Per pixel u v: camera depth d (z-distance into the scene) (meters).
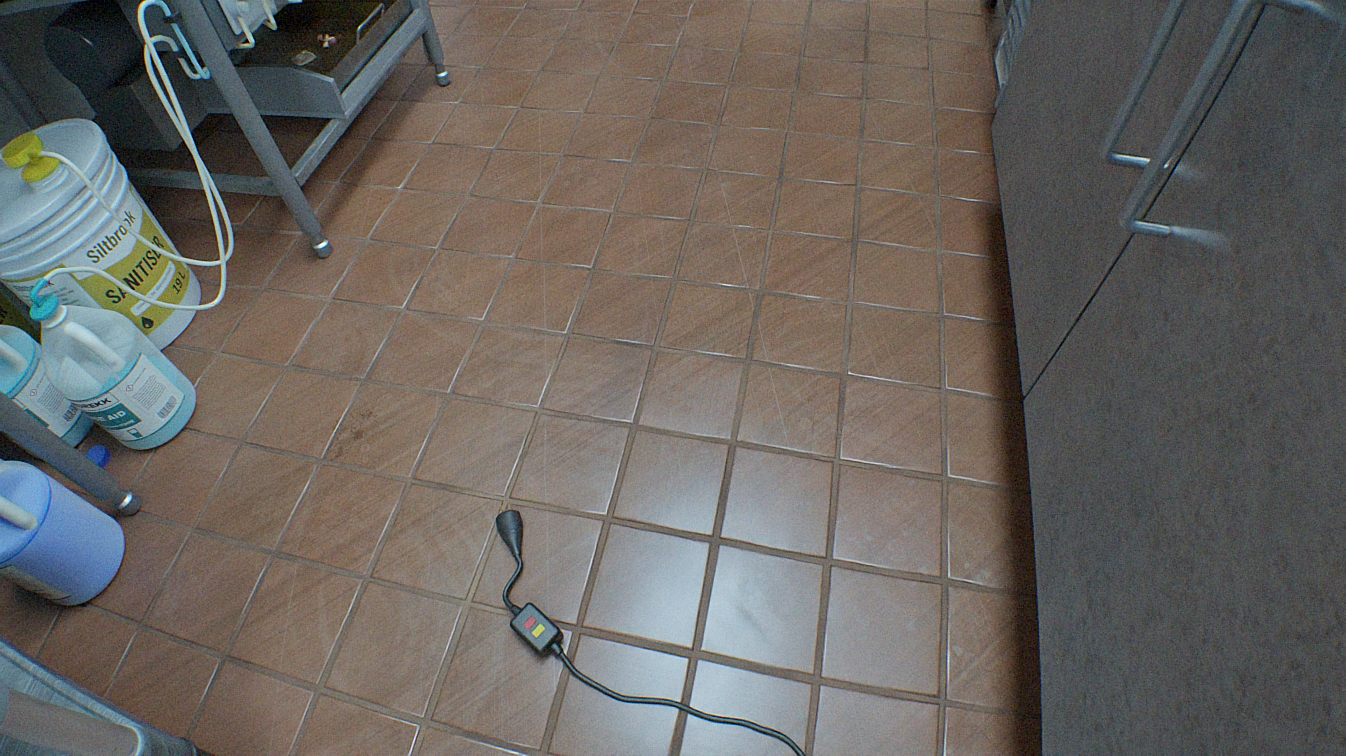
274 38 1.523
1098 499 0.623
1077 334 0.729
